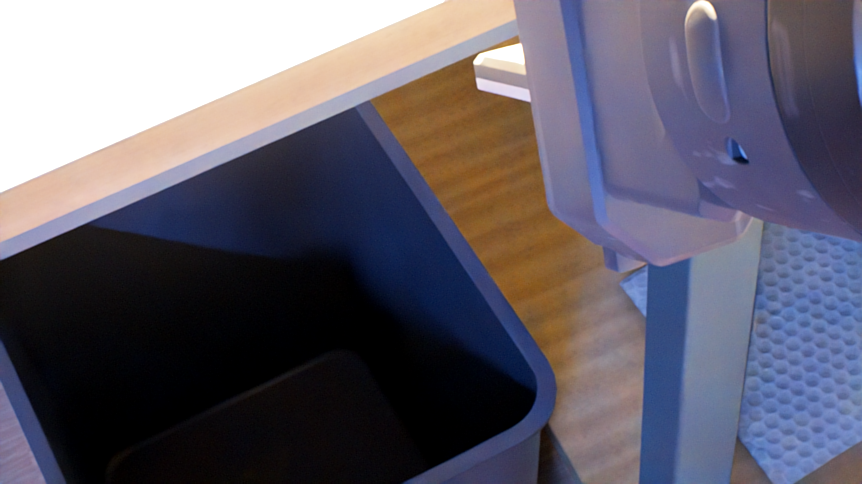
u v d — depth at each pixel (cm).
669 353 83.2
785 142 30.1
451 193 128.3
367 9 52.5
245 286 135.0
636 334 118.1
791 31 28.9
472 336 109.4
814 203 30.8
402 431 139.2
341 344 144.4
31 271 124.4
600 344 118.2
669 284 79.1
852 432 110.2
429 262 112.2
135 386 137.9
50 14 54.8
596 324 119.3
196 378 140.3
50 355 130.6
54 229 58.5
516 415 107.0
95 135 51.4
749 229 75.1
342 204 129.0
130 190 58.5
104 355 133.8
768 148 30.7
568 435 114.5
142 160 52.3
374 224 122.2
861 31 27.3
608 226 40.1
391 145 111.7
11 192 51.1
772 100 29.9
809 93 28.8
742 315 80.5
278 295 137.4
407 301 122.2
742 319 80.8
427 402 129.1
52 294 126.9
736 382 85.3
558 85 40.3
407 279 119.6
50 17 54.7
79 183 52.0
